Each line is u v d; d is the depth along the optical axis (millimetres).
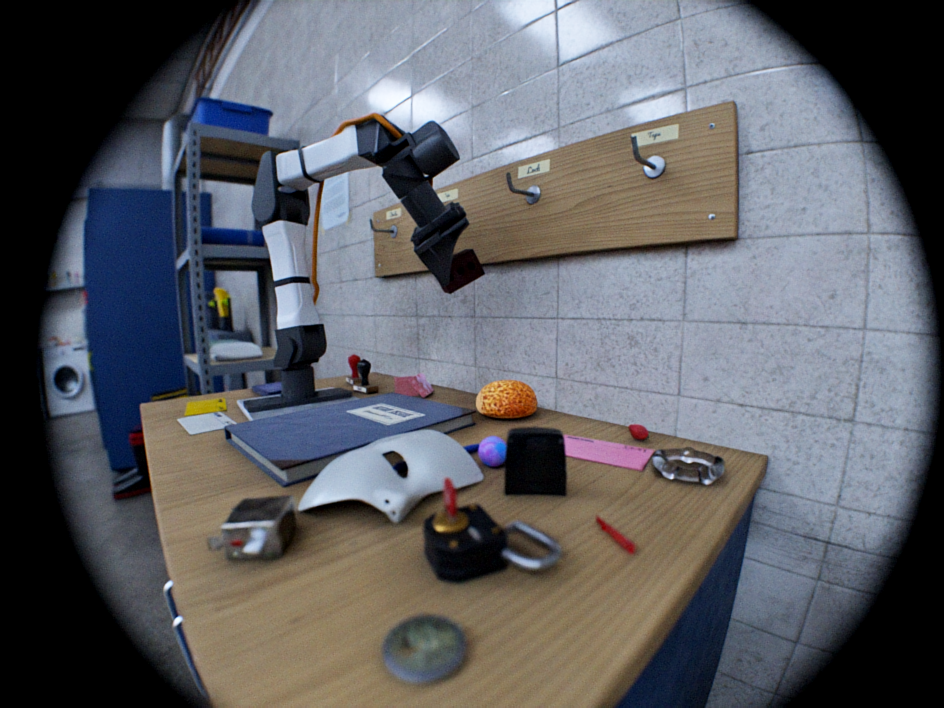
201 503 371
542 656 206
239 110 1333
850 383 417
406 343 1064
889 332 382
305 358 727
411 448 408
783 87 415
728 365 517
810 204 422
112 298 2401
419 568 285
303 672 190
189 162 1188
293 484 422
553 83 647
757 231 470
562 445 390
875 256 381
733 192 466
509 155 738
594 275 645
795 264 445
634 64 544
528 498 393
